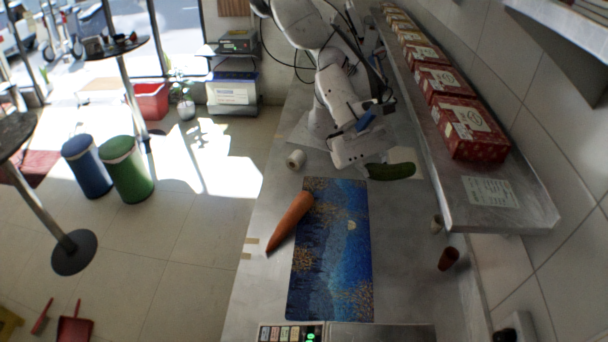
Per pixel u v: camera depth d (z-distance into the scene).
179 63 4.124
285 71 2.885
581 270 0.354
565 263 0.395
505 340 0.447
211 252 1.826
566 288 0.380
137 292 1.571
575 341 0.328
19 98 2.945
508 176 0.541
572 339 0.336
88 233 1.836
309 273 0.802
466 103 0.659
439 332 0.676
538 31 0.293
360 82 0.809
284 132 1.291
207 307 1.553
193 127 2.847
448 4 0.956
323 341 0.573
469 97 0.700
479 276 0.687
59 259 1.641
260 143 2.674
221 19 2.537
